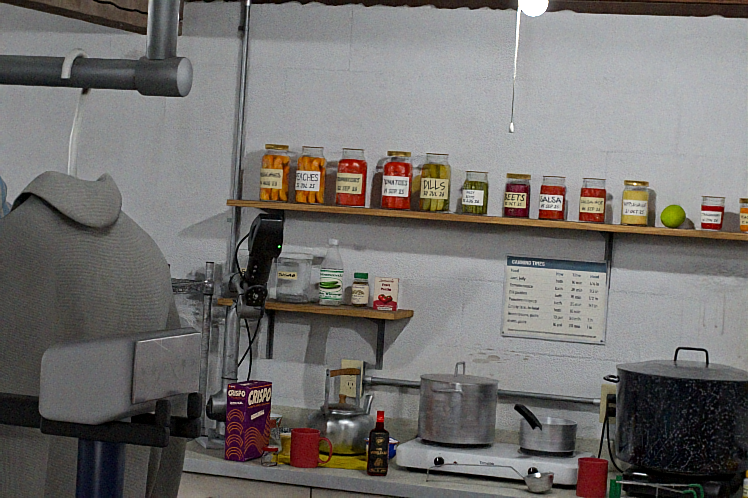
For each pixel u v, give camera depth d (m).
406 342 5.332
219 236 5.520
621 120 5.116
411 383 5.293
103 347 1.148
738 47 5.007
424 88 5.303
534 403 5.211
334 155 5.396
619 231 4.920
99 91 5.644
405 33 5.318
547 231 5.189
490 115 5.240
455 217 5.069
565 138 5.169
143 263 1.635
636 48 5.098
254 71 5.474
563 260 5.169
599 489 4.633
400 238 5.334
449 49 5.276
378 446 4.773
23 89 5.730
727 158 5.022
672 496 4.642
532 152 5.200
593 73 5.139
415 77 5.311
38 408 1.216
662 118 5.078
